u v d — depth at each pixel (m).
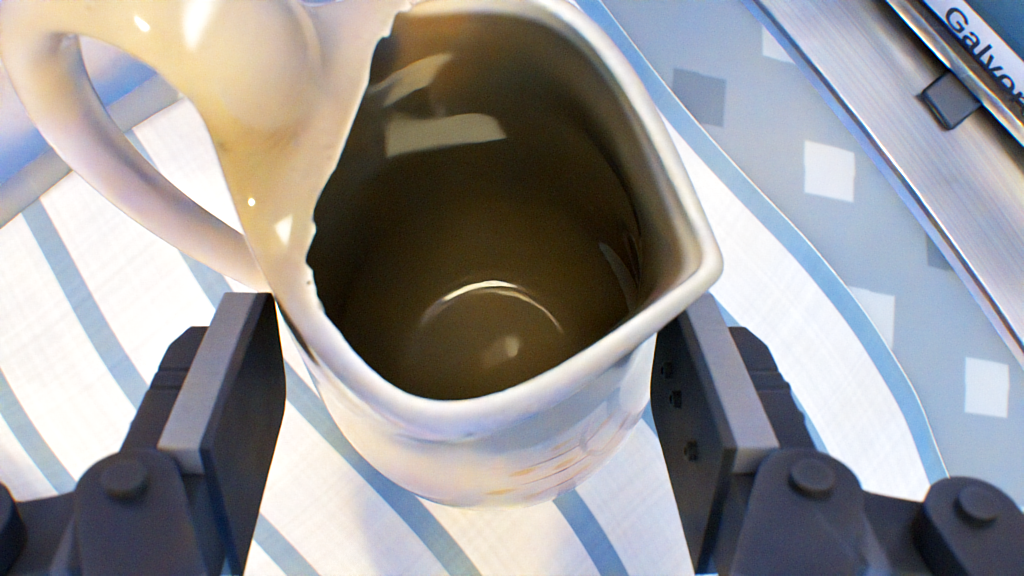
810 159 0.257
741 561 0.080
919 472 0.236
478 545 0.223
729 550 0.098
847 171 0.257
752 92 0.260
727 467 0.098
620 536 0.227
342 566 0.219
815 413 0.239
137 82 0.359
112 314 0.228
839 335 0.244
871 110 0.285
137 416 0.104
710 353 0.112
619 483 0.230
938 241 0.636
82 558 0.077
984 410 0.244
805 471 0.089
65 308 0.227
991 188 0.283
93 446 0.220
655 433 0.234
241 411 0.107
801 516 0.085
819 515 0.085
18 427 0.219
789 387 0.115
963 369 0.246
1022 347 0.273
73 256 0.230
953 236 0.278
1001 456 0.241
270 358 0.124
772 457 0.093
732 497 0.098
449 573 0.221
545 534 0.225
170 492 0.086
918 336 0.247
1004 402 0.245
